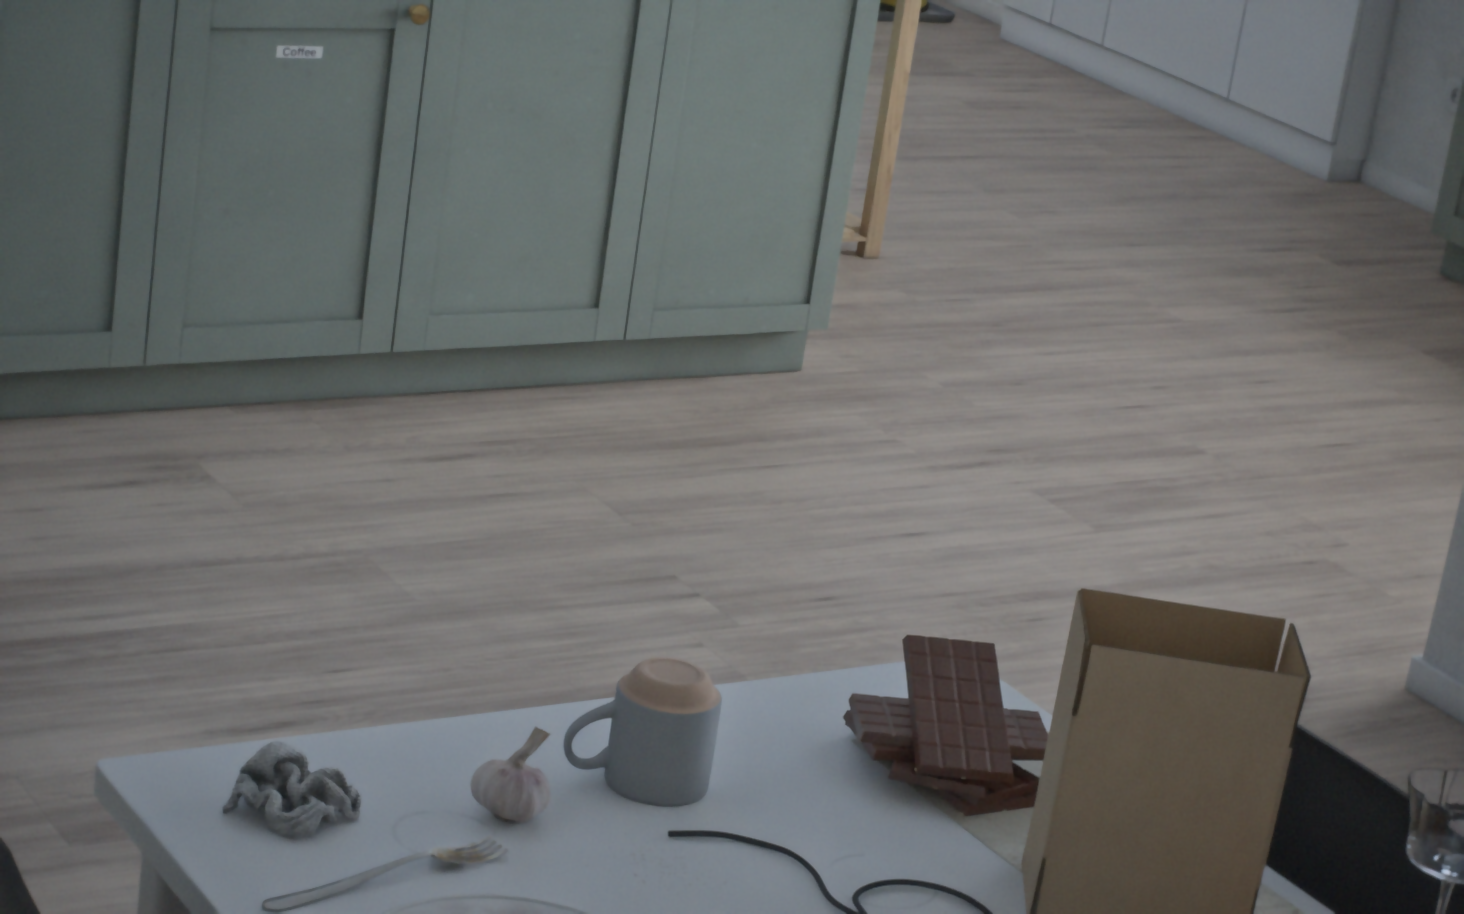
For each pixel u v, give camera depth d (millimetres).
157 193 4927
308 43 4983
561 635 4514
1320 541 5370
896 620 4754
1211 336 6457
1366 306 6865
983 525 5200
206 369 5159
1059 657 4710
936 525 5167
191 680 4187
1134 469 5584
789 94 5525
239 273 5068
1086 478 5500
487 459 5150
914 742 2408
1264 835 2202
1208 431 5854
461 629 4482
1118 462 5607
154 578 4489
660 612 4649
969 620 4797
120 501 4744
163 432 5047
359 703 4198
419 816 2258
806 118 5564
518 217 5317
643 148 5392
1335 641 4936
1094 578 5044
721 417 5520
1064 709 2224
